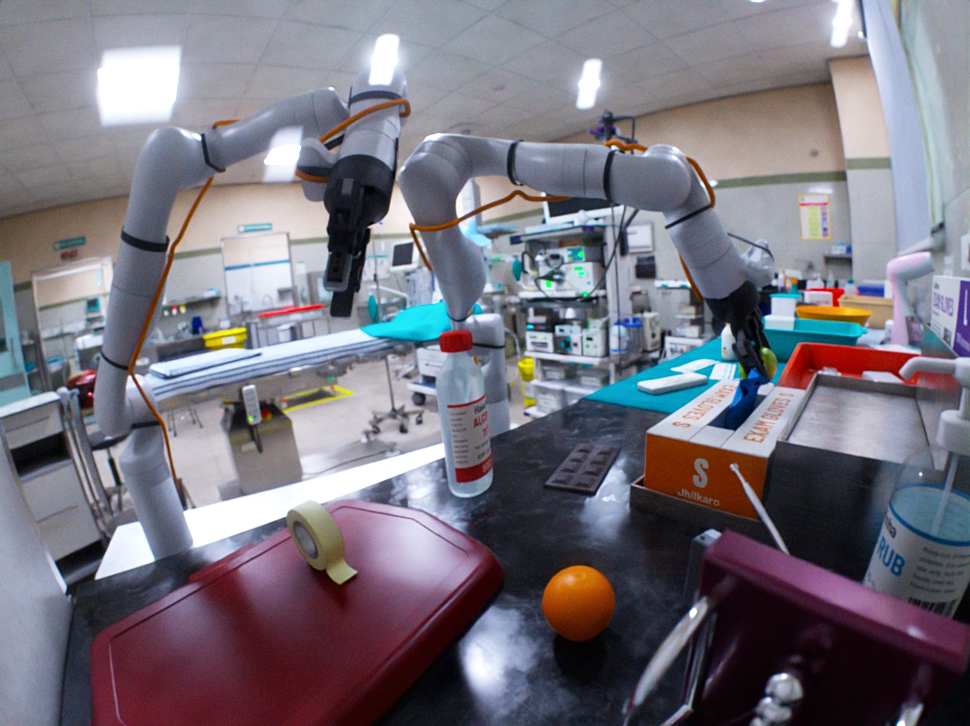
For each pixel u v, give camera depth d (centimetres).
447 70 298.4
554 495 46.4
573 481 48.3
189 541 64.2
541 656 24.8
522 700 21.3
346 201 35.6
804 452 27.9
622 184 45.8
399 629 25.1
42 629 17.8
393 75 45.8
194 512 76.9
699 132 376.5
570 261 239.5
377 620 25.9
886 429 30.3
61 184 286.4
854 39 184.0
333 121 48.2
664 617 26.6
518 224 599.0
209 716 16.3
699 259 48.9
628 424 65.3
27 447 124.4
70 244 356.6
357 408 392.7
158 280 49.6
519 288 626.6
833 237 306.7
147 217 43.6
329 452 255.3
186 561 34.9
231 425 185.7
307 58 239.3
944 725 10.5
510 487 49.2
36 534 23.5
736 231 378.8
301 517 29.6
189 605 25.0
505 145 52.4
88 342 530.3
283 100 45.6
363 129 43.1
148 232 44.7
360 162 40.7
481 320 90.3
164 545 59.3
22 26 84.2
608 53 276.4
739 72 283.9
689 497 38.1
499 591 31.8
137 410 55.9
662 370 95.9
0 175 201.3
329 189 40.3
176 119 267.2
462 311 79.4
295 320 406.1
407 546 34.5
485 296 342.7
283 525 42.8
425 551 33.8
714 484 35.9
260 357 187.7
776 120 313.5
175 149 41.2
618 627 26.4
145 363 414.8
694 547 26.1
